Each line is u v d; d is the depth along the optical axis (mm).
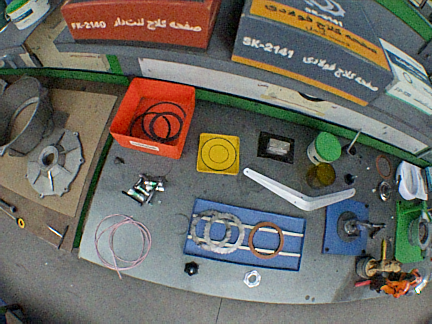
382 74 187
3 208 528
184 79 623
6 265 1086
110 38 236
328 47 188
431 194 703
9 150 520
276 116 736
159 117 702
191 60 266
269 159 679
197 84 635
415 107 268
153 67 592
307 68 225
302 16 197
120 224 568
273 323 1204
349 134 715
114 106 707
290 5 203
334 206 637
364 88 219
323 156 623
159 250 560
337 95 259
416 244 562
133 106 683
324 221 627
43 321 978
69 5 182
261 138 701
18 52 267
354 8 237
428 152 616
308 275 562
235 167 663
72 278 1186
